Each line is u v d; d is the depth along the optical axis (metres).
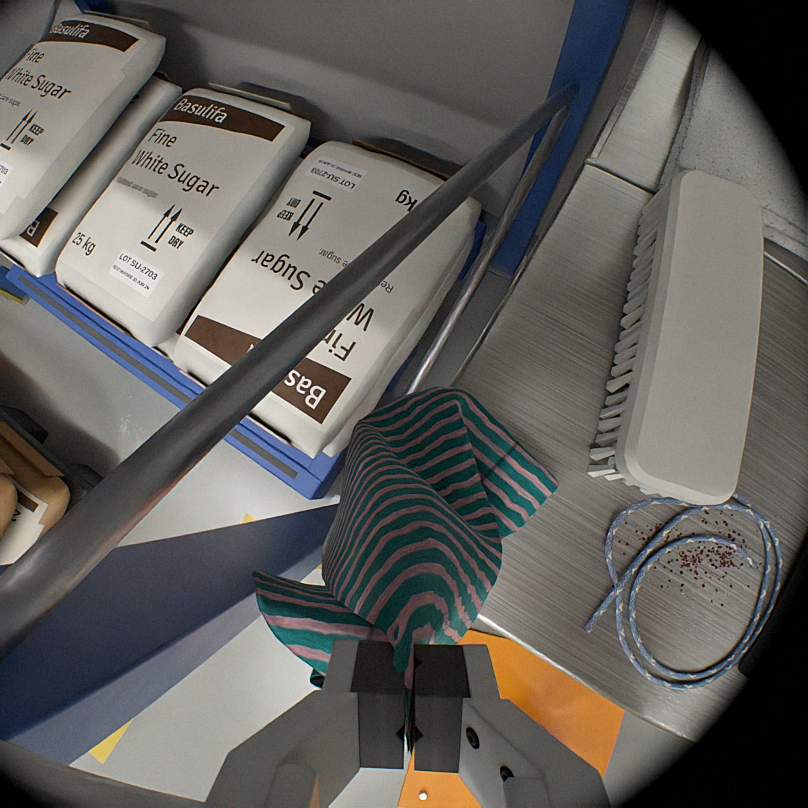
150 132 1.014
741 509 0.222
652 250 0.246
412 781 0.933
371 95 0.987
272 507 1.150
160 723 1.064
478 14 0.663
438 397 0.258
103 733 0.175
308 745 0.063
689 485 0.192
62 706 0.126
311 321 0.219
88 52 0.907
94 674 0.147
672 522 0.229
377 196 0.846
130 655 0.169
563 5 0.566
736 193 0.219
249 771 0.056
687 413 0.199
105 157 1.017
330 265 0.829
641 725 0.885
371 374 0.803
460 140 0.959
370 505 0.157
